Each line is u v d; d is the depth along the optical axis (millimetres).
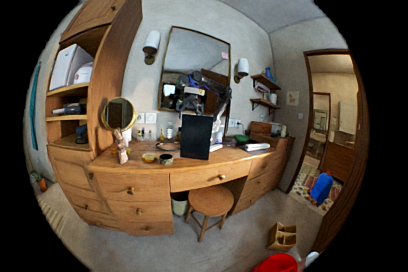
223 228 633
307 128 789
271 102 1047
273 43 1009
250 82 1017
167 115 779
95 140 321
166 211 427
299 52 643
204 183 468
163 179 386
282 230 396
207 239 525
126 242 335
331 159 806
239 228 609
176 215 768
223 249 414
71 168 225
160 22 545
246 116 1081
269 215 676
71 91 223
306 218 385
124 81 597
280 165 878
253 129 1022
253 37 920
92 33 159
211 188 669
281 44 874
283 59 953
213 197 577
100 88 321
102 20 132
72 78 213
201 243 485
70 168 222
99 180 277
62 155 191
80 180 254
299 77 793
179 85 469
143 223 393
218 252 391
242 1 512
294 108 962
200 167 415
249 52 938
